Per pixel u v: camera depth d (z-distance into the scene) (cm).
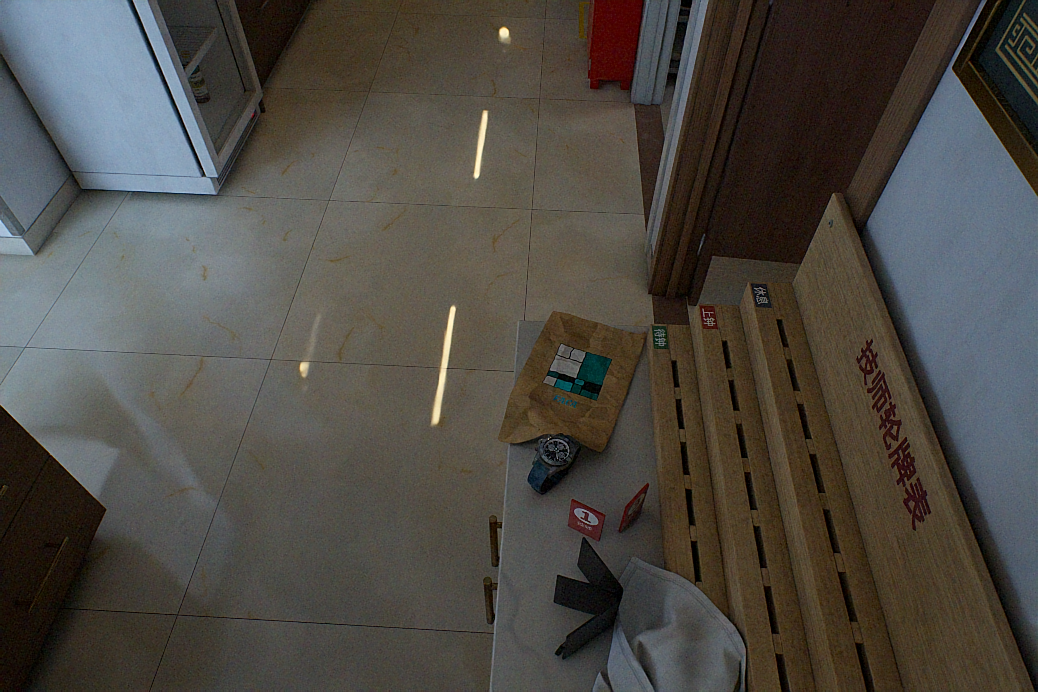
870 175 78.8
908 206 72.5
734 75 175.2
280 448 198.1
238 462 195.0
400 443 199.7
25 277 240.4
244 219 261.6
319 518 184.5
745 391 91.2
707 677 72.4
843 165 186.5
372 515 185.3
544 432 92.9
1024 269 54.6
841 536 73.1
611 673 75.7
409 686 158.4
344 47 346.5
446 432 202.3
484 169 283.7
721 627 75.9
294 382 213.1
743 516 79.8
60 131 247.2
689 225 212.3
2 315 229.0
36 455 149.6
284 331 226.3
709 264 219.7
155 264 245.4
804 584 72.3
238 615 168.1
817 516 74.5
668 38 292.8
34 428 201.2
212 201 268.2
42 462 151.6
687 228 213.3
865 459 73.2
